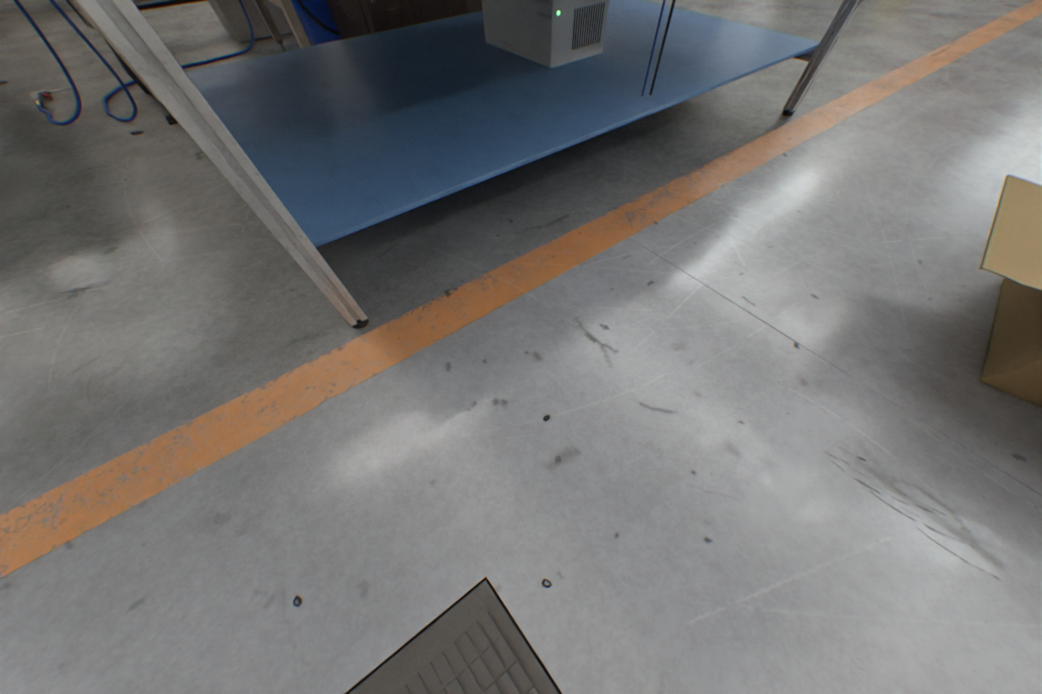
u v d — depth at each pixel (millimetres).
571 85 1049
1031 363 643
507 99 999
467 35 1336
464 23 1426
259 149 855
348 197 732
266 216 538
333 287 708
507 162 802
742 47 1215
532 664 481
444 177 770
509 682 472
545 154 834
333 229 672
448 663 484
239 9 1942
